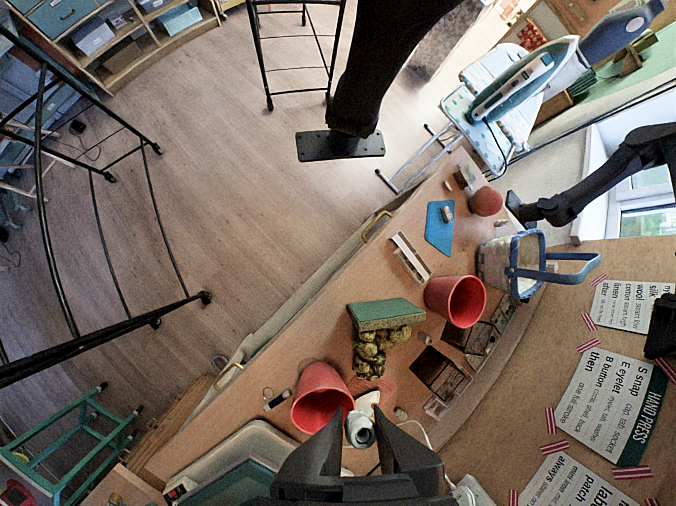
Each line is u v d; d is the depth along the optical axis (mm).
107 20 577
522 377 322
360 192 1292
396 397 360
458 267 406
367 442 89
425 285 384
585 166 488
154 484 323
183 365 973
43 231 249
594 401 175
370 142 361
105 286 867
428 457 55
